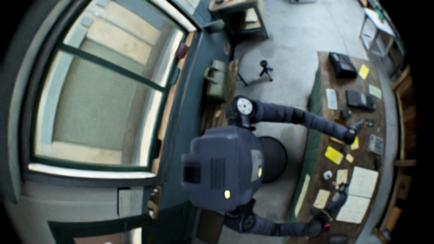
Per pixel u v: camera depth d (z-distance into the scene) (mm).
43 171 392
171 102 1337
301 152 1332
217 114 1605
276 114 522
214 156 267
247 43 2026
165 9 1069
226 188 255
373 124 338
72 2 258
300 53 1453
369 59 646
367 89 371
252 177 459
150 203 1144
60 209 459
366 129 380
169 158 1315
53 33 273
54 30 271
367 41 577
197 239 1889
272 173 1280
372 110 347
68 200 541
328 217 271
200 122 1740
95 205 740
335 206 273
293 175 1336
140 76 1104
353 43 821
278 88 1627
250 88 1881
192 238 1949
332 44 1101
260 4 1695
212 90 1429
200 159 268
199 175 267
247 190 438
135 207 1075
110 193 867
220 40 1843
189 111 1545
